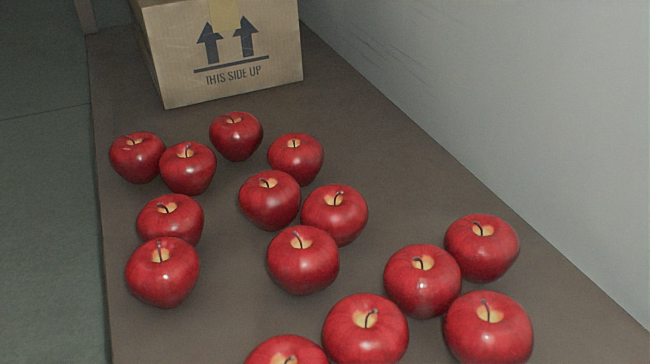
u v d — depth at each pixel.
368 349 0.488
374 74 1.161
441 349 0.554
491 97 0.794
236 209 0.761
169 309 0.617
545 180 0.726
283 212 0.680
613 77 0.584
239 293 0.631
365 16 1.134
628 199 0.604
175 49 0.970
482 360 0.487
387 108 0.980
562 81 0.655
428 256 0.575
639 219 0.596
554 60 0.659
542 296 0.604
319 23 1.406
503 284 0.622
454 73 0.871
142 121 0.988
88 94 1.587
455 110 0.894
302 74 1.085
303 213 0.662
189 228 0.651
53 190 1.194
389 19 1.036
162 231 0.641
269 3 0.993
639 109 0.563
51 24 2.126
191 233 0.654
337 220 0.640
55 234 1.069
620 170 0.605
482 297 0.521
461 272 0.602
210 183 0.790
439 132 0.960
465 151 0.895
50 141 1.372
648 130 0.559
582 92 0.629
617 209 0.622
